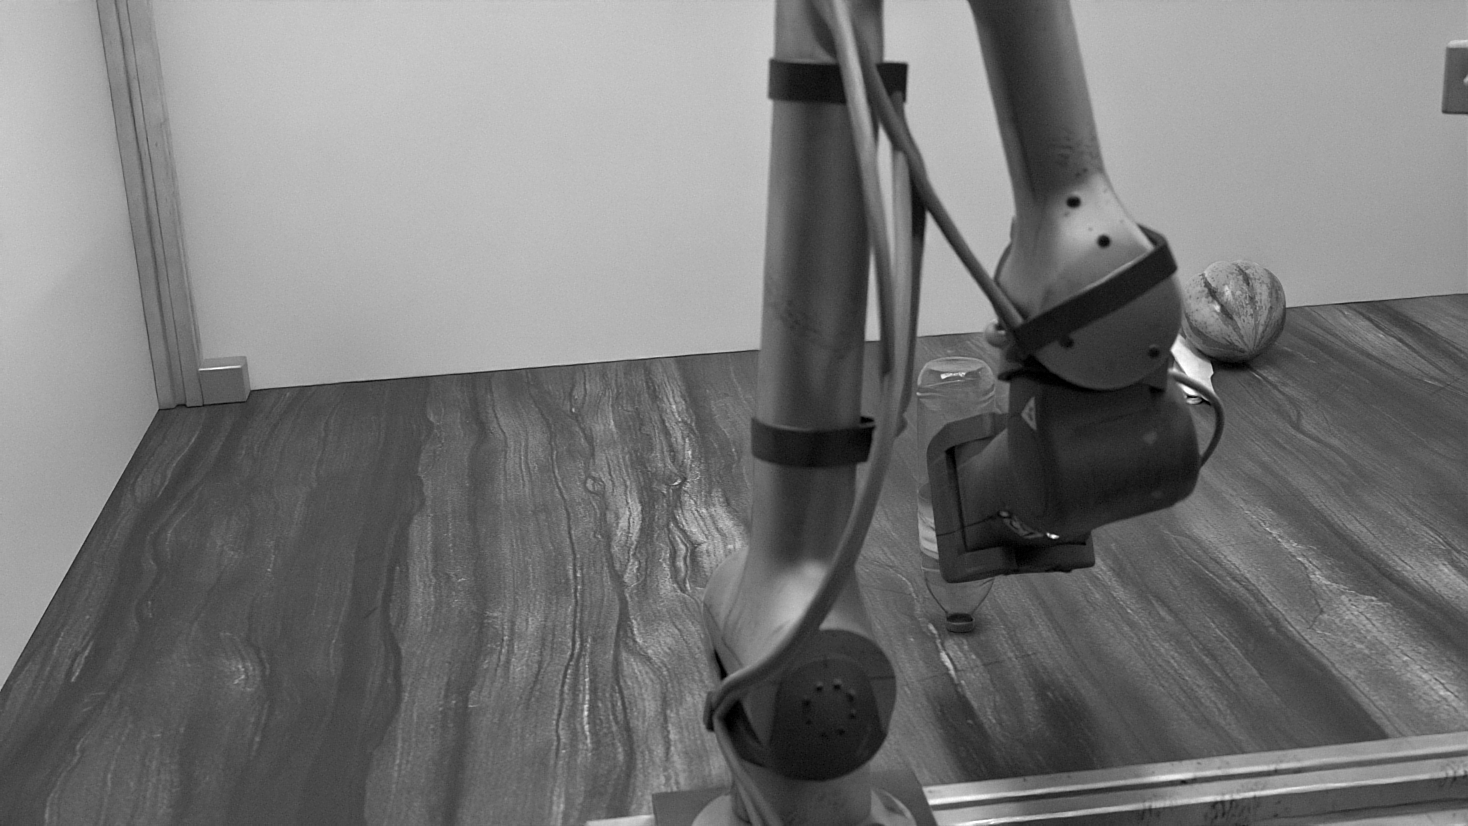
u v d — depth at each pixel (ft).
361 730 3.699
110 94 5.474
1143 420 2.723
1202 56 5.941
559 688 3.831
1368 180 6.133
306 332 5.890
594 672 3.894
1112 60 5.912
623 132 5.808
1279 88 6.002
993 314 6.129
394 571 4.463
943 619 4.055
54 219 4.715
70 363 4.754
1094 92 5.938
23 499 4.234
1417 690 3.640
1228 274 5.564
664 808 3.057
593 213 5.876
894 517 4.633
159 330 5.704
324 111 5.686
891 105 2.472
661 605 4.199
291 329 5.882
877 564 4.359
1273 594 4.093
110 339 5.215
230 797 3.472
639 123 5.805
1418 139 6.108
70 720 3.803
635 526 4.661
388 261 5.850
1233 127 6.025
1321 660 3.782
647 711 3.716
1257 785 3.072
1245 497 4.644
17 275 4.338
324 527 4.760
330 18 5.603
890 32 5.806
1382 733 3.486
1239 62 5.961
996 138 5.948
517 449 5.261
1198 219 6.108
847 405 2.644
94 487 4.894
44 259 4.587
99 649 4.124
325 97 5.673
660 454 5.162
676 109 5.805
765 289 2.629
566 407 5.603
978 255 6.061
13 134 4.404
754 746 2.675
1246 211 6.118
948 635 3.978
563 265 5.917
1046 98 2.565
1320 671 3.736
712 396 5.634
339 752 3.617
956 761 3.466
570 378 5.882
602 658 3.955
